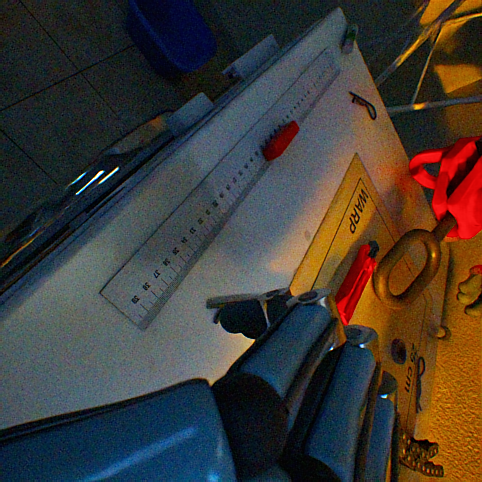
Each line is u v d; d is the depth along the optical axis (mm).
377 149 449
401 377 395
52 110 950
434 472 339
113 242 176
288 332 77
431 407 459
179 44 1318
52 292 153
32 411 141
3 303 146
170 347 190
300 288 282
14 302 143
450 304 558
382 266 366
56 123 952
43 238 358
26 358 142
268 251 262
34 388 143
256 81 287
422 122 1136
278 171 287
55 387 148
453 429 426
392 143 494
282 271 270
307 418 70
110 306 170
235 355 223
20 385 139
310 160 325
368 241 387
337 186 356
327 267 316
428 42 1119
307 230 304
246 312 123
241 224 246
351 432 69
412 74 1207
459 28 1058
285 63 320
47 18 980
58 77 976
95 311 165
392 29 1142
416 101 1264
